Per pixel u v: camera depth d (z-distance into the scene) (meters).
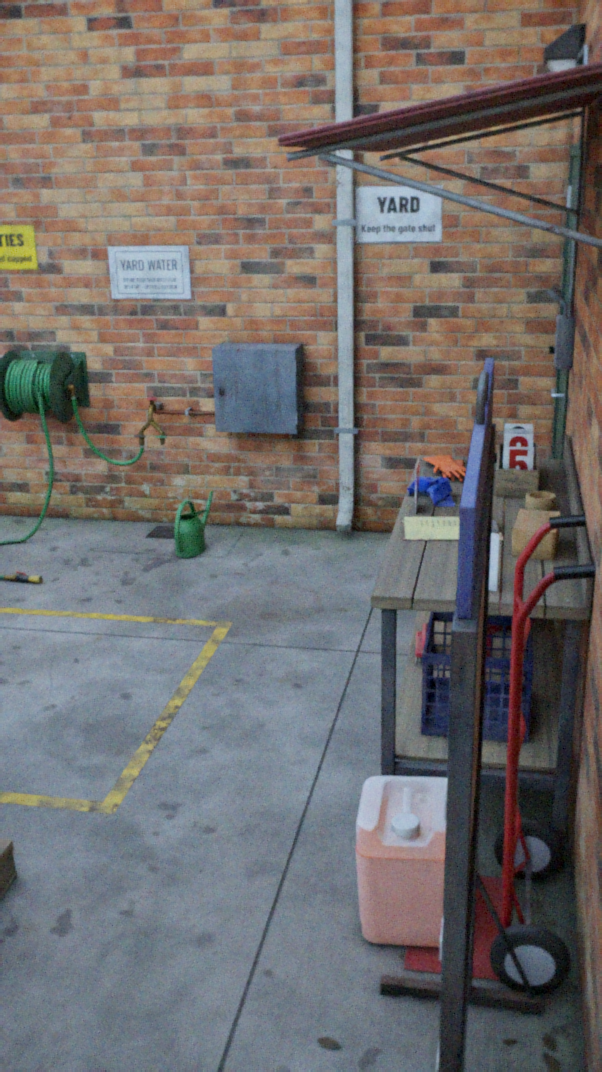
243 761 3.695
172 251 5.637
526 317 5.397
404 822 2.703
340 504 5.848
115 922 2.919
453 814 1.275
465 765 1.249
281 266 5.555
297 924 2.895
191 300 5.714
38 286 5.859
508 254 5.310
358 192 5.348
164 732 3.895
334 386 5.720
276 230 5.497
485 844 3.216
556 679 3.554
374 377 5.660
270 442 5.902
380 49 5.105
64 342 5.941
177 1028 2.554
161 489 6.133
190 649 4.565
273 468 5.951
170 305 5.747
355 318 5.572
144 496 6.170
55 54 5.414
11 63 5.473
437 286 5.432
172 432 5.998
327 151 2.406
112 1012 2.608
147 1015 2.596
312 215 5.435
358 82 5.175
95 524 6.205
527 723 3.145
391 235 5.388
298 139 2.340
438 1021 2.557
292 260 5.533
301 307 5.609
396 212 5.345
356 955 2.777
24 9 5.369
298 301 5.601
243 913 2.943
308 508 5.992
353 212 5.363
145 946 2.826
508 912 2.623
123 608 5.008
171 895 3.022
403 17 5.037
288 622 4.812
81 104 5.474
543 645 3.805
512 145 5.134
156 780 3.593
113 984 2.697
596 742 2.516
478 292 5.402
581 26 4.323
